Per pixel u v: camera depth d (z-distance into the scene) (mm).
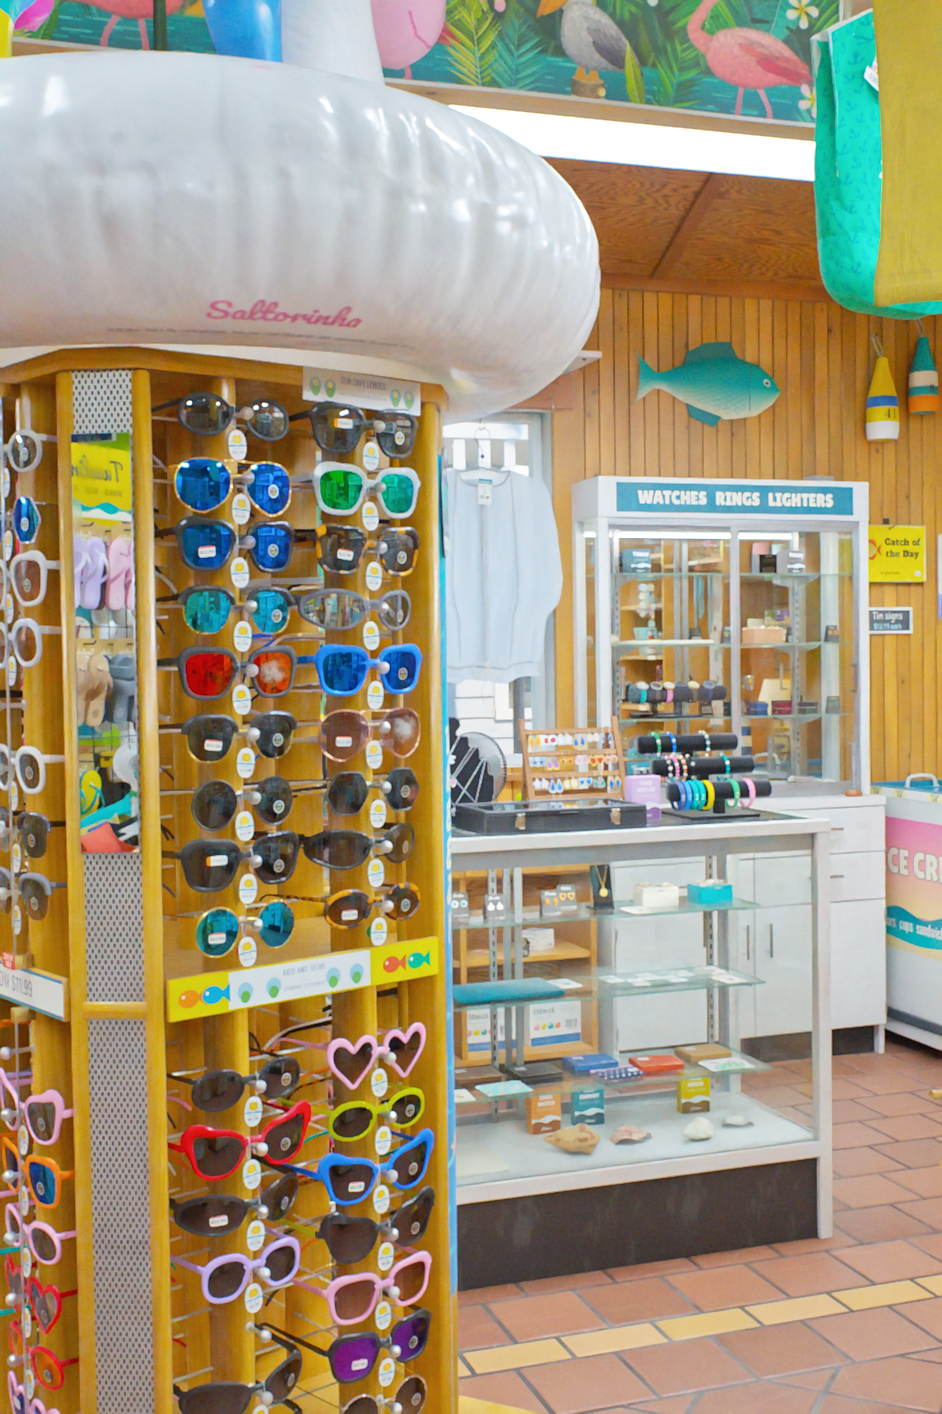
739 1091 3999
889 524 5543
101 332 1410
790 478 5413
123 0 2504
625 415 5209
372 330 1460
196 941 1529
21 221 1316
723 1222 3527
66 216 1312
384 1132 1673
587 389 5163
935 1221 3695
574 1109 3724
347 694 1636
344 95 1381
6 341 1438
